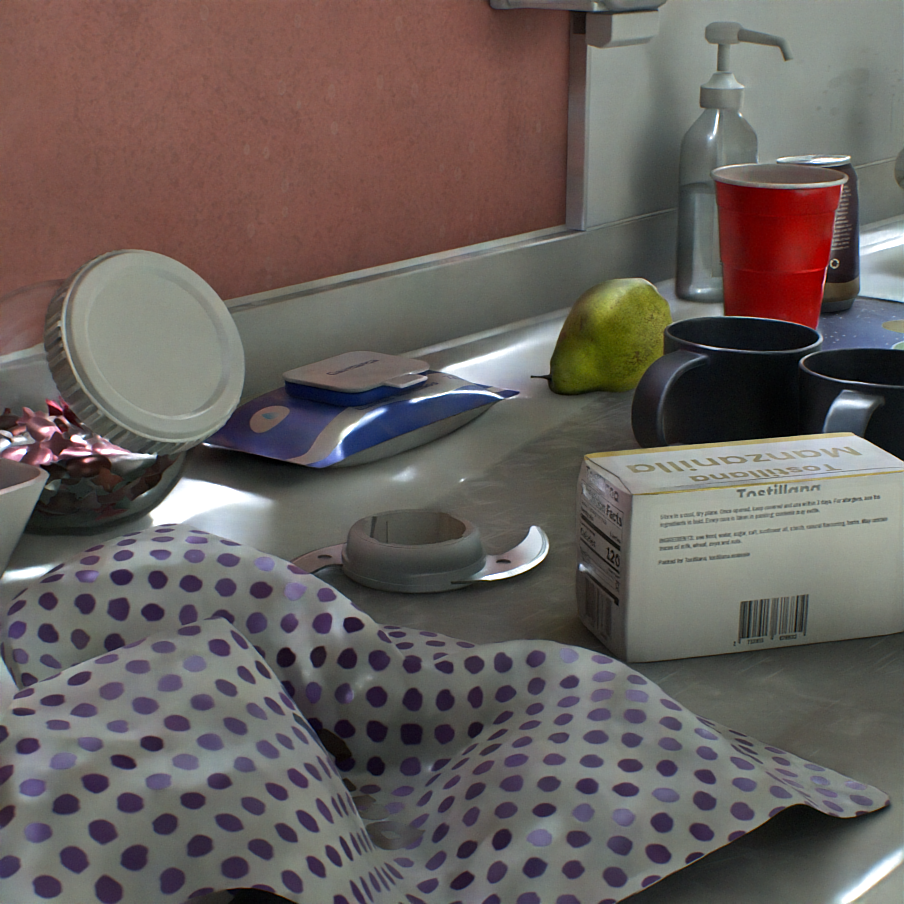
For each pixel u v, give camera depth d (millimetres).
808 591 869
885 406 1019
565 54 1490
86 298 940
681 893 665
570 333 1270
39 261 1134
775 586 863
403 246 1384
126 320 954
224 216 1242
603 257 1547
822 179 1399
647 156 1573
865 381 1103
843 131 1817
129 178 1175
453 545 939
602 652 868
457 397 1185
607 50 1504
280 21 1249
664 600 849
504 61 1434
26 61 1101
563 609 917
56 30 1113
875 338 1431
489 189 1448
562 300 1515
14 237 1117
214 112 1219
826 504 859
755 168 1415
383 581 937
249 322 1252
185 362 968
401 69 1347
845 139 1823
